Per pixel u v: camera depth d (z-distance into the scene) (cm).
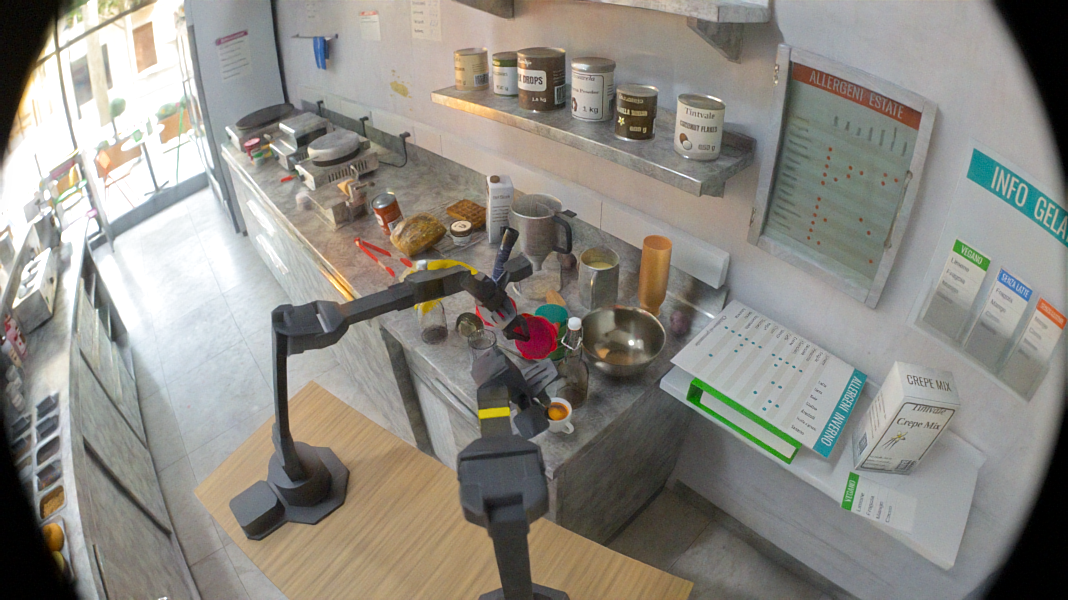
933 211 74.7
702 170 94.0
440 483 100.7
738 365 106.0
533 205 136.9
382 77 211.6
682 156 98.9
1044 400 59.0
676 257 131.0
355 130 252.2
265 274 310.8
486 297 100.0
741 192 111.8
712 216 121.5
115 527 99.2
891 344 94.2
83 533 69.9
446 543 89.4
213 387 229.8
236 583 146.3
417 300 90.5
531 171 159.6
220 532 163.8
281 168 225.7
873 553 115.9
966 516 69.0
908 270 84.6
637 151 100.9
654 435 136.0
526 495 51.4
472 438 129.2
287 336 76.8
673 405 135.5
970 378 77.6
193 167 498.4
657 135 108.6
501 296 101.4
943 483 78.0
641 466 142.4
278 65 321.6
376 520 92.8
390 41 193.4
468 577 83.6
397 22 183.2
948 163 67.7
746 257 118.8
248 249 337.5
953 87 59.6
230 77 281.8
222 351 251.9
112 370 177.3
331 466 101.9
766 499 147.4
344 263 156.8
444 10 159.0
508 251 124.7
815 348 108.5
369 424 112.8
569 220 159.7
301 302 240.7
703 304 133.4
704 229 125.2
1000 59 47.2
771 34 86.2
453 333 130.3
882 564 113.6
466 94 137.0
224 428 208.9
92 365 148.2
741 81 97.7
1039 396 60.3
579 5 119.0
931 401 70.1
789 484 136.8
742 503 157.6
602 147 104.4
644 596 79.1
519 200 134.0
